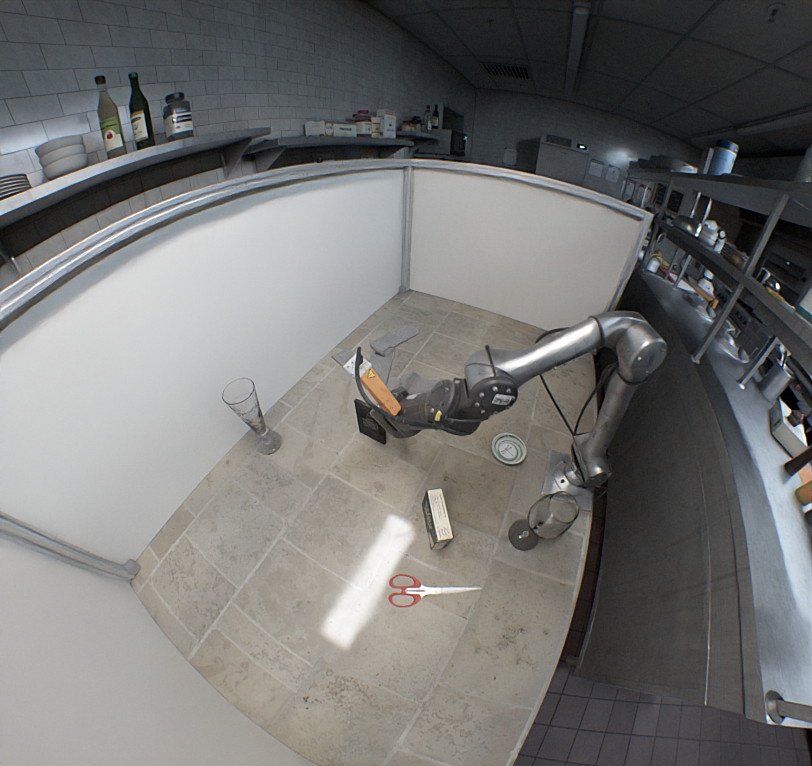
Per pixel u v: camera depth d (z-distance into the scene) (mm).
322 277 781
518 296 1084
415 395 475
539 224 855
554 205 783
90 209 497
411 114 2014
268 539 512
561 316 1042
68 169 293
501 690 303
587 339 293
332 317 904
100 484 322
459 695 303
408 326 1077
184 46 398
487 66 1927
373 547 521
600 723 452
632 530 823
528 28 956
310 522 551
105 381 315
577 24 677
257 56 675
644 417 1072
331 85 1155
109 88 301
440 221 1025
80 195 434
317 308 817
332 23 805
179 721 134
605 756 331
